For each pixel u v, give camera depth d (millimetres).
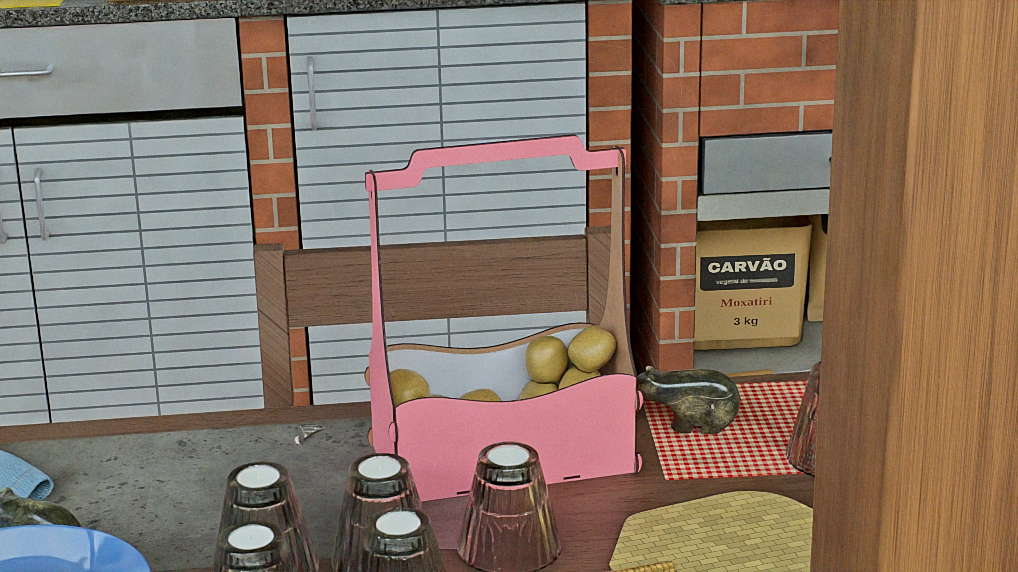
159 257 3327
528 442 1812
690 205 3373
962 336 836
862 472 899
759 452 1889
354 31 3206
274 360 2070
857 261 885
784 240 3666
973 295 829
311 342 3427
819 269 3844
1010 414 855
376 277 1770
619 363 1865
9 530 1616
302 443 1928
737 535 1728
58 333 3362
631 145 3644
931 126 794
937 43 780
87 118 3753
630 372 1830
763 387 2030
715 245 3661
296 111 3250
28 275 3312
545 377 1886
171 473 1872
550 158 3340
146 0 3140
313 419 1981
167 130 3237
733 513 1766
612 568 1677
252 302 3382
